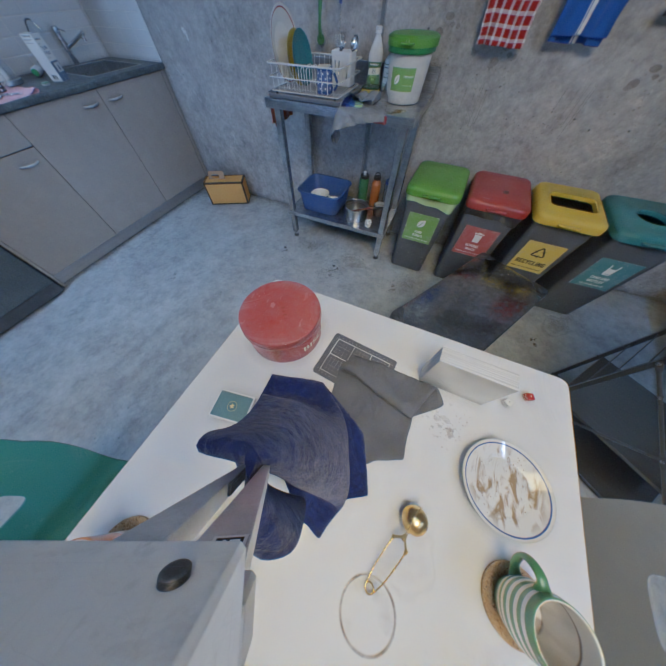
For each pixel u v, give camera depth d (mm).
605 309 1562
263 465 168
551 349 1400
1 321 1444
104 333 1475
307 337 511
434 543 393
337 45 1273
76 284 1707
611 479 1011
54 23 1571
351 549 390
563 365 1343
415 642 335
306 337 507
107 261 1841
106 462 635
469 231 1358
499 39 998
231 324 1508
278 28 1117
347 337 611
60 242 1586
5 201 1321
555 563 379
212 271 1775
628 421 905
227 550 53
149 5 1484
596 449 1074
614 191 1271
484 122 1271
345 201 1824
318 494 310
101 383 1296
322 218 1743
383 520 410
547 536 384
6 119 1230
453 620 347
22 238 1427
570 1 874
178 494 431
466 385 474
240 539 85
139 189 1895
